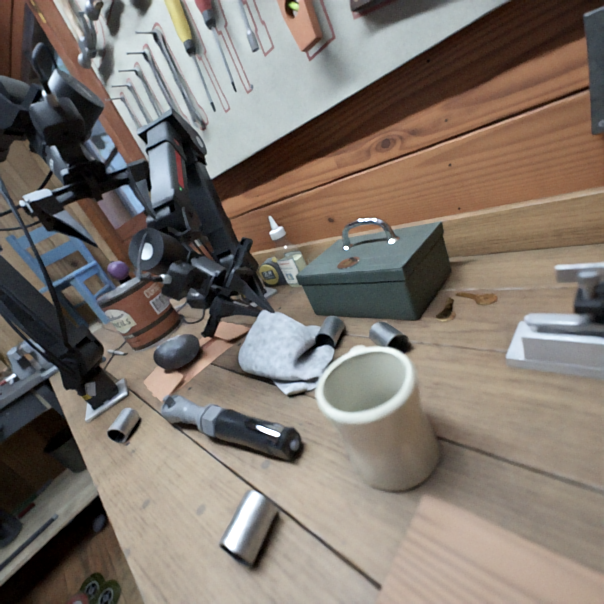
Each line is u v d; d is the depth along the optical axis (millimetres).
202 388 537
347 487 278
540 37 353
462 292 445
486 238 493
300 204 728
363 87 467
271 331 452
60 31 897
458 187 495
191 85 680
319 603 217
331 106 514
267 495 306
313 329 525
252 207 842
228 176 830
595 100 323
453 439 273
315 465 311
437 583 187
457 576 186
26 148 1639
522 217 446
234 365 558
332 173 626
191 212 535
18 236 1625
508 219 458
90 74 927
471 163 465
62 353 570
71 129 382
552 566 172
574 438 235
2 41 1166
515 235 465
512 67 381
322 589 223
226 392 494
